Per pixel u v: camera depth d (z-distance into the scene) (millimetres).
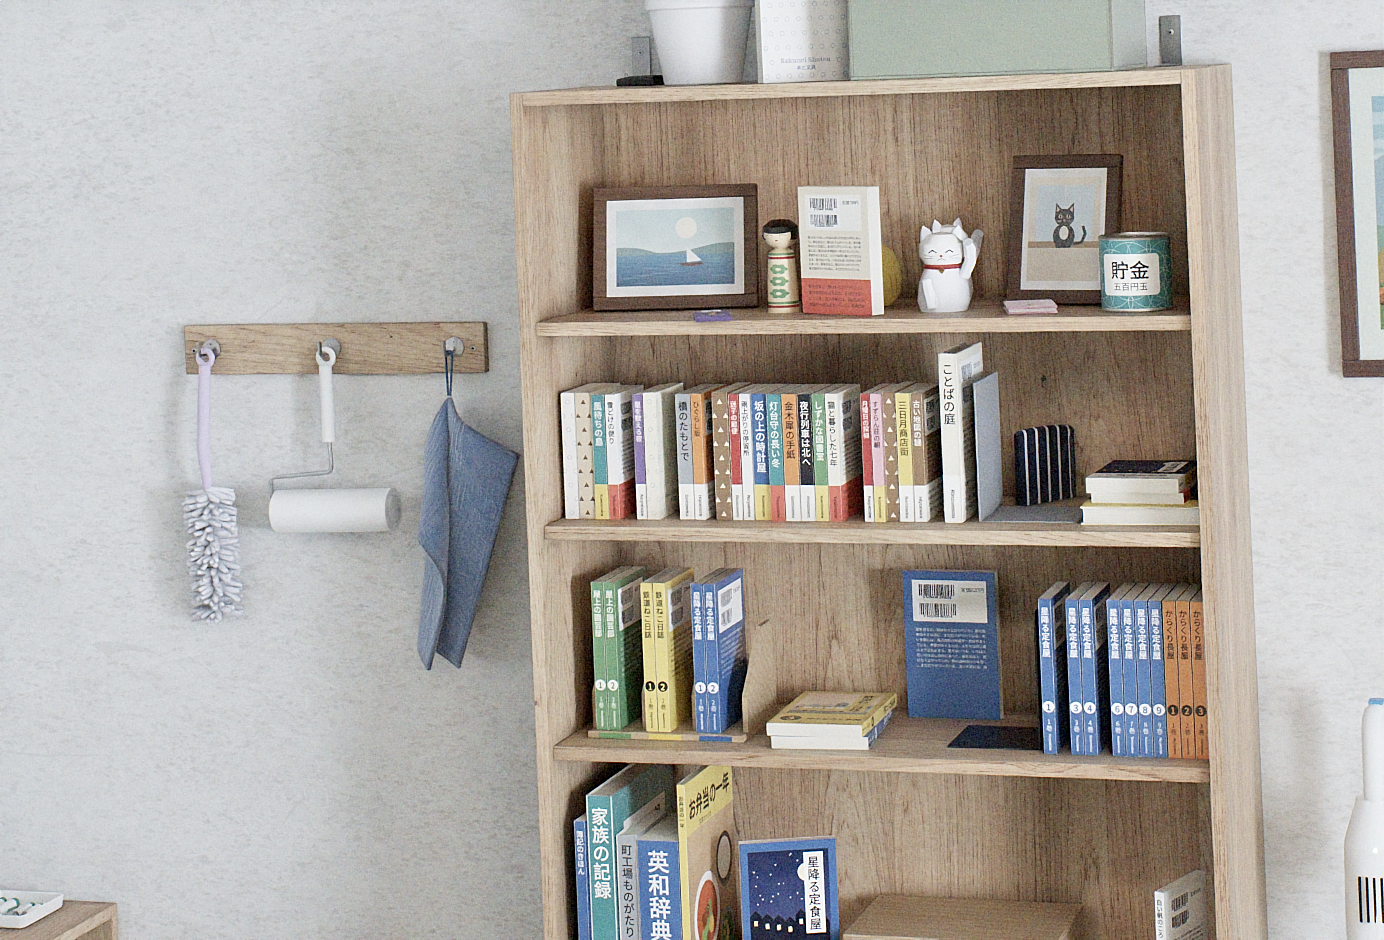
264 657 4105
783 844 3697
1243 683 3600
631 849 3685
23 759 4217
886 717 3740
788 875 3697
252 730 4112
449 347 3998
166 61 4139
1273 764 3703
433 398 4028
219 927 4130
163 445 4147
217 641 4126
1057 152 3764
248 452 4109
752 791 3891
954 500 3598
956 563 3808
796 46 3631
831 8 3646
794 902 3698
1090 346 3754
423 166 4028
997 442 3685
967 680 3750
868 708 3700
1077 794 3765
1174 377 3724
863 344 3841
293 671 4093
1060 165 3676
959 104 3800
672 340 3917
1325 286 3678
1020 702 3785
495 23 3996
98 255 4174
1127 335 3740
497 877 4008
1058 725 3568
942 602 3760
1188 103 3444
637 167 3928
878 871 3842
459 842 4023
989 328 3528
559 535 3689
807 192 3663
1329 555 3680
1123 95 3739
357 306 4059
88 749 4186
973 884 3806
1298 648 3692
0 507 4223
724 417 3685
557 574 3734
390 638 4050
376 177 4049
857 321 3575
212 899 4132
